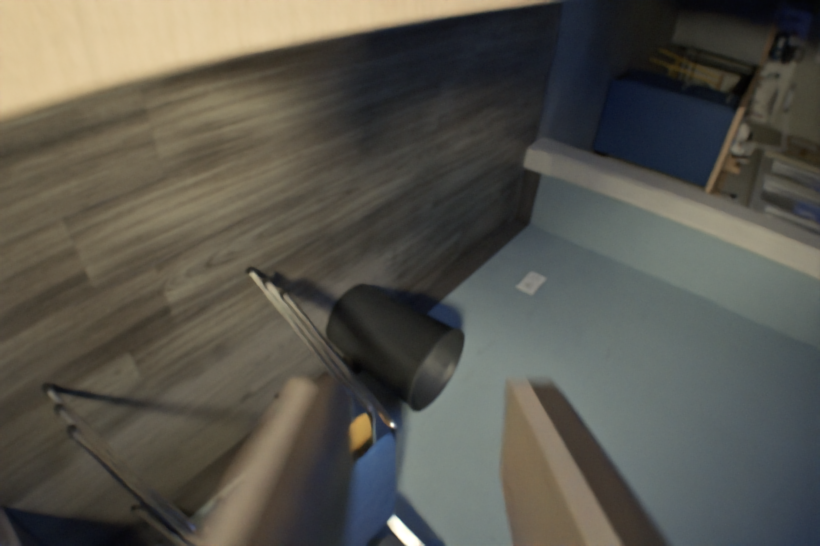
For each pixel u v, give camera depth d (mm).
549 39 2121
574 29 2307
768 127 4539
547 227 2626
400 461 1491
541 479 54
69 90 140
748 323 2085
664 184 2181
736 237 1983
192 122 939
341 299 1622
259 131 1083
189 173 983
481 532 1320
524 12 1833
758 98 4493
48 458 958
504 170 2326
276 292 1177
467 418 1632
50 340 871
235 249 1173
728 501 1393
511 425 72
